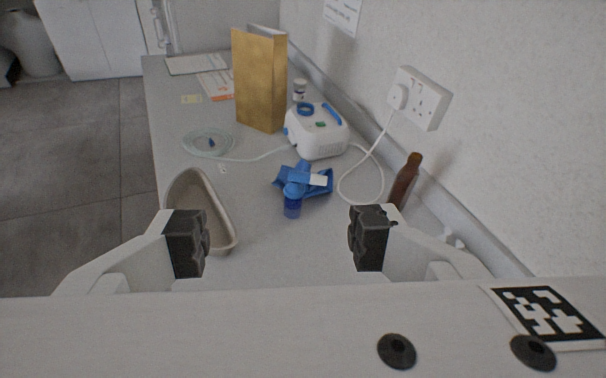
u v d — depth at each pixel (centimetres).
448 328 5.1
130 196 189.4
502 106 53.0
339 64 98.4
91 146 221.0
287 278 56.7
